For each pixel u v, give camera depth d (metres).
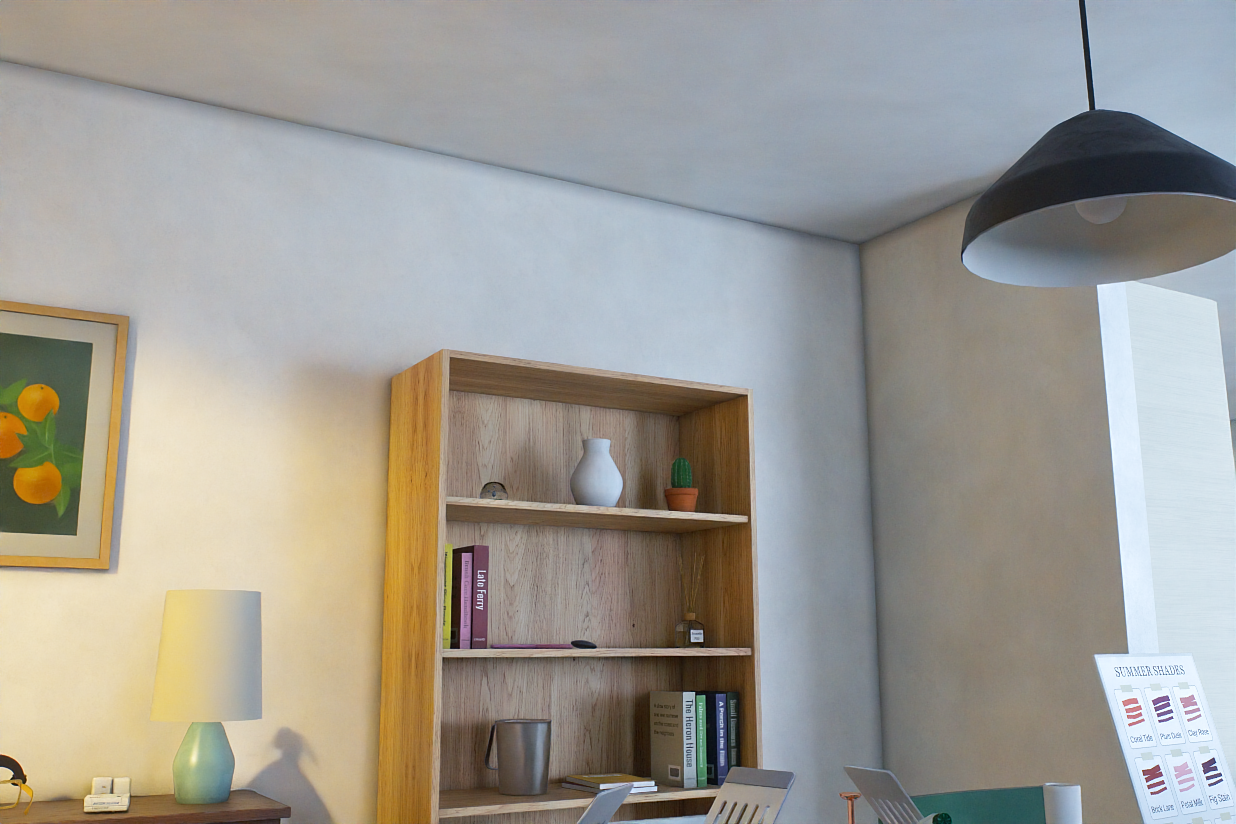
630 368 3.432
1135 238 1.562
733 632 3.140
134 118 2.837
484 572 2.783
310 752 2.786
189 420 2.780
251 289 2.909
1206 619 3.258
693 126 3.075
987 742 3.303
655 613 3.318
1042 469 3.233
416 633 2.726
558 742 3.100
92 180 2.762
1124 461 3.067
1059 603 3.141
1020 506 3.286
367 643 2.901
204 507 2.762
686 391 3.144
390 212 3.135
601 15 2.533
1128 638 2.954
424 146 3.190
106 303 2.731
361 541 2.939
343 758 2.823
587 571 3.232
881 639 3.707
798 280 3.819
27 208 2.679
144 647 2.643
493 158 3.270
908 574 3.633
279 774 2.742
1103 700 2.994
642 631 3.286
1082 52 2.693
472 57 2.711
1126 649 2.952
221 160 2.927
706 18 2.547
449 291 3.182
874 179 3.426
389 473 2.992
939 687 3.478
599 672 3.197
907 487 3.674
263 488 2.839
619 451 3.351
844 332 3.881
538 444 3.225
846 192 3.523
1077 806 1.214
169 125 2.877
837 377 3.831
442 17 2.538
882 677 3.686
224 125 2.947
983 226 1.388
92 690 2.574
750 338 3.677
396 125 3.061
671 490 3.154
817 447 3.736
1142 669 1.813
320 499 2.905
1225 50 2.681
